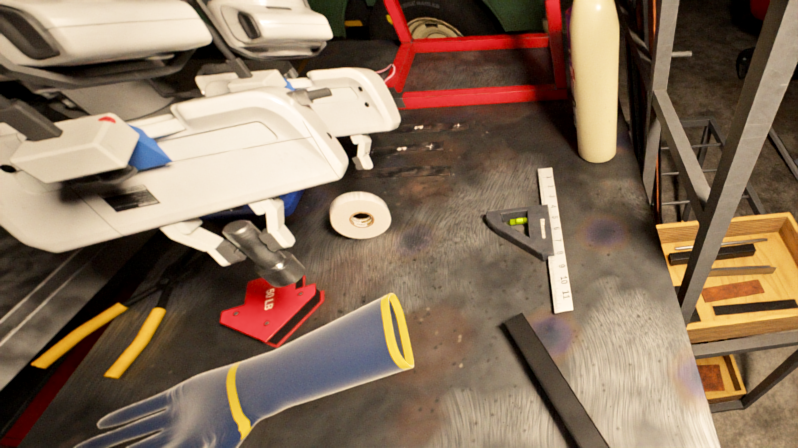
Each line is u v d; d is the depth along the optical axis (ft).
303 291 1.537
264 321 1.450
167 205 0.865
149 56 0.740
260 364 1.290
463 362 1.440
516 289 1.650
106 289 4.326
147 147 0.755
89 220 0.820
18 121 0.598
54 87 0.686
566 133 2.384
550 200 1.950
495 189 2.044
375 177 2.072
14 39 0.592
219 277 1.646
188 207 0.883
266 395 1.247
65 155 0.619
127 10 0.620
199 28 0.704
